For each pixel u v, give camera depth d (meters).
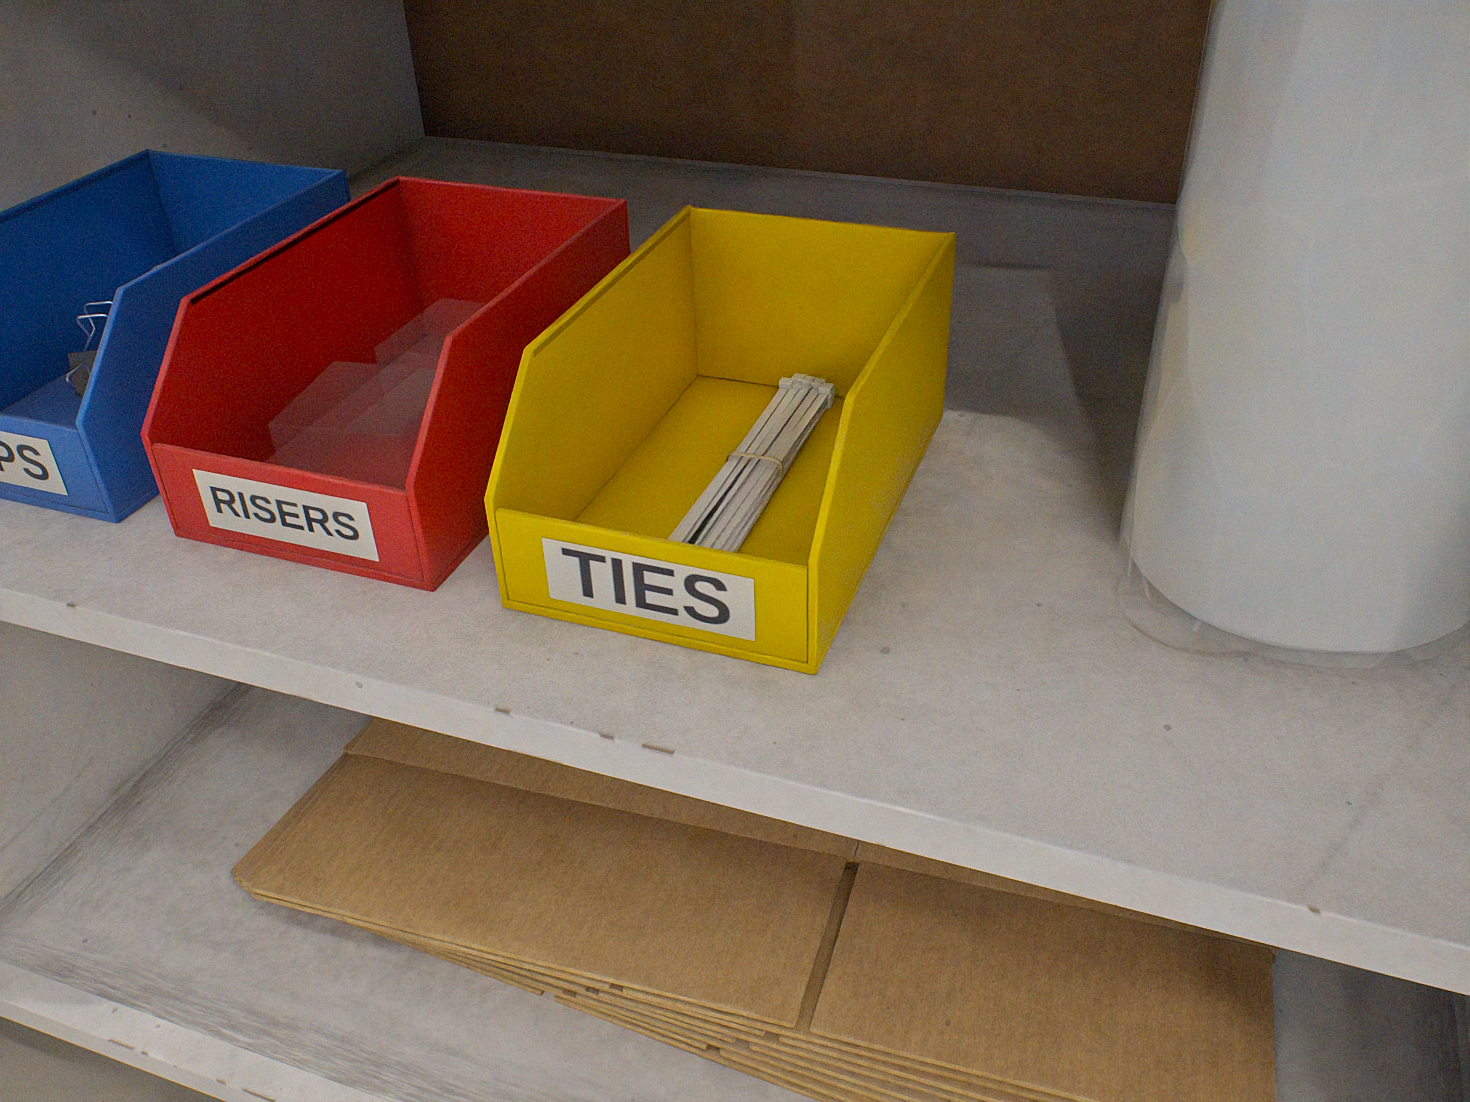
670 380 0.499
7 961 0.587
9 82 0.541
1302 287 0.319
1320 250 0.312
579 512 0.442
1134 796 0.332
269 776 0.681
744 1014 0.512
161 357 0.458
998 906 0.550
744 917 0.550
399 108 0.797
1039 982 0.518
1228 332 0.340
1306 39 0.294
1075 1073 0.484
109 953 0.589
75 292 0.542
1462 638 0.381
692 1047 0.536
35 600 0.420
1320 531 0.349
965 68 0.686
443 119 0.816
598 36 0.749
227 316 0.447
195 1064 0.541
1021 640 0.386
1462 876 0.307
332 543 0.417
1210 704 0.360
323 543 0.419
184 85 0.631
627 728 0.359
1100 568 0.415
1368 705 0.358
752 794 0.348
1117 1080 0.481
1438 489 0.337
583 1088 0.526
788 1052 0.516
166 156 0.563
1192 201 0.345
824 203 0.701
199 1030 0.554
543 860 0.581
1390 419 0.327
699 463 0.469
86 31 0.572
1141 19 0.643
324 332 0.498
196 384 0.439
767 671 0.377
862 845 0.581
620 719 0.362
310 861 0.585
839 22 0.696
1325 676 0.368
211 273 0.474
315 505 0.410
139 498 0.461
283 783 0.677
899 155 0.725
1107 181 0.692
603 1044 0.543
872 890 0.559
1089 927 0.539
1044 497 0.451
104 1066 0.644
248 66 0.670
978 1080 0.490
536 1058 0.538
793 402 0.491
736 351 0.514
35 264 0.521
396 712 0.384
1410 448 0.330
